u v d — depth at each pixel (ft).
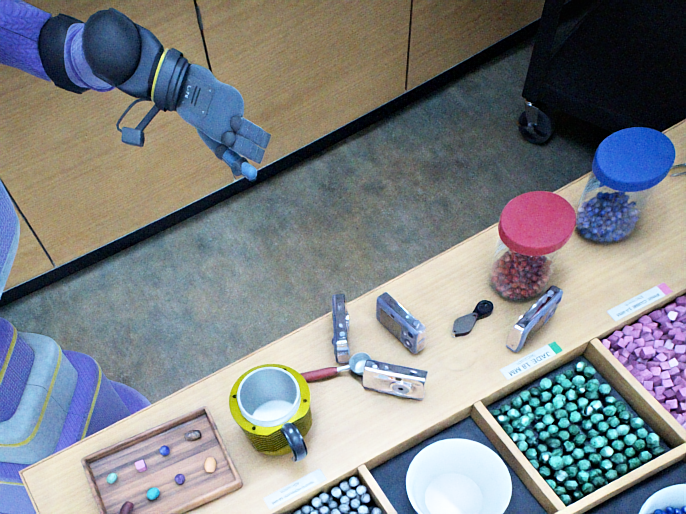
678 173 3.748
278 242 7.650
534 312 3.329
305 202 7.827
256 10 6.216
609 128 7.091
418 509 3.111
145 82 2.924
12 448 4.924
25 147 6.158
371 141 8.065
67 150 6.351
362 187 7.826
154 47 2.895
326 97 7.262
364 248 7.503
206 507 3.302
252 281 7.481
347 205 7.751
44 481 3.440
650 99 7.010
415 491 3.251
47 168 6.395
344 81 7.224
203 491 3.314
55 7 5.470
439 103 8.169
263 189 7.958
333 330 3.432
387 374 3.285
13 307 7.638
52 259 7.184
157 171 6.952
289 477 3.321
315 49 6.782
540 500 3.250
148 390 7.073
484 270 3.672
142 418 3.527
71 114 6.122
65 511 3.365
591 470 3.321
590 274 3.595
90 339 7.385
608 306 3.513
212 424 3.393
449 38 7.490
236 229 7.776
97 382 5.467
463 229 7.464
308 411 3.178
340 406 3.444
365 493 3.312
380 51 7.170
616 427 3.337
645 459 3.243
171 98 2.936
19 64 3.615
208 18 6.065
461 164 7.801
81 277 7.716
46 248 7.046
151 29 5.908
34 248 6.982
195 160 7.065
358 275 7.375
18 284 7.310
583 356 3.559
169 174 7.045
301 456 3.136
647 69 7.153
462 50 7.701
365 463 3.327
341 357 3.486
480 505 3.284
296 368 3.555
